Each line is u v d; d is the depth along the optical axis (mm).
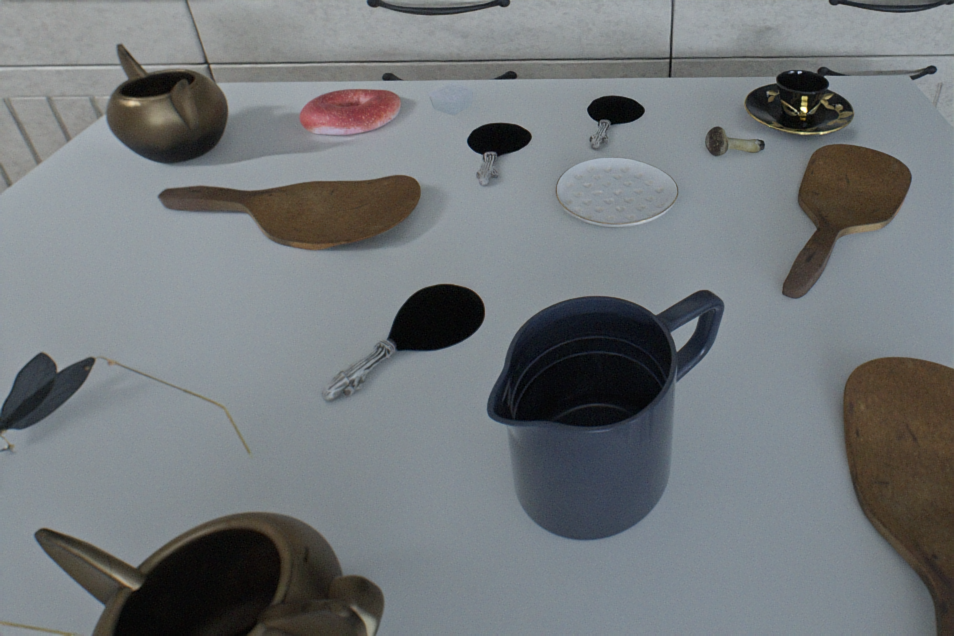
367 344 498
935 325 531
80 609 348
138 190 650
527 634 345
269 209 610
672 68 1012
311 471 415
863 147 720
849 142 762
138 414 445
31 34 900
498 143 718
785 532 392
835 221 613
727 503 405
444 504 400
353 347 496
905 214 651
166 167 683
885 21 1004
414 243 594
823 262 563
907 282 571
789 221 636
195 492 403
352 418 446
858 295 555
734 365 491
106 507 394
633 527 392
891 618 357
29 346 490
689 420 452
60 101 950
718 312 428
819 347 508
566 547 381
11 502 394
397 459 423
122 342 495
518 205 644
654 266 577
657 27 975
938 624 344
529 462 359
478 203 645
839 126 758
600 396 455
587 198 651
